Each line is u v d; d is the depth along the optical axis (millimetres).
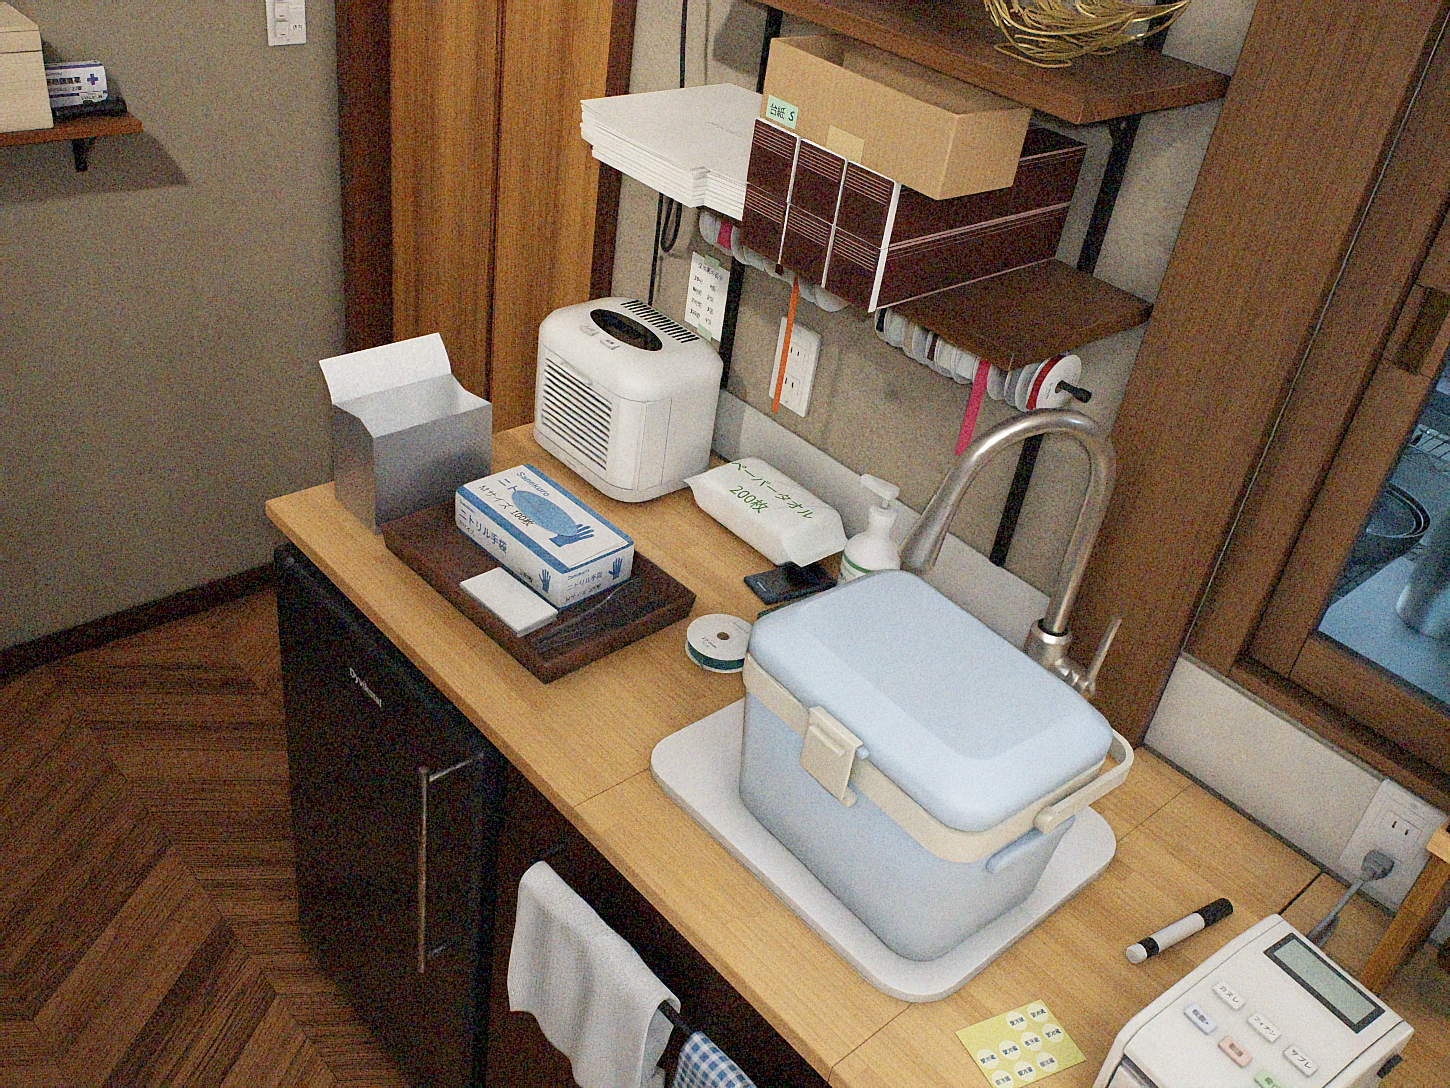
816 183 1220
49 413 2367
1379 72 1109
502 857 1510
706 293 1856
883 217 1174
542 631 1538
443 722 1475
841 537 1741
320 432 2785
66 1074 1922
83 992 2033
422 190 2444
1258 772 1426
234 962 2111
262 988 2079
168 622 2753
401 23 2328
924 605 1261
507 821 1474
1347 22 1115
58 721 2485
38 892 2170
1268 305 1238
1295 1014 1066
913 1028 1166
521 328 2339
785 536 1684
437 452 1659
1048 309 1289
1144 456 1384
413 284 2572
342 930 1944
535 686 1467
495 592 1565
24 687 2546
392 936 1795
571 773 1365
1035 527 1554
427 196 2437
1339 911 1311
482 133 2247
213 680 2631
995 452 1285
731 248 1611
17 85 1939
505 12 2101
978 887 1161
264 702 2599
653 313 1820
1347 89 1131
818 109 1198
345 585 1579
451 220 2402
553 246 2195
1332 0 1119
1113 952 1267
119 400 2444
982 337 1215
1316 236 1187
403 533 1646
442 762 1501
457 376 2554
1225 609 1402
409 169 2455
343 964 1989
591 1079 1369
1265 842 1420
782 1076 1208
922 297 1271
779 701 1213
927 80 1224
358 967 1941
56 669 2597
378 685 1571
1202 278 1278
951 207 1230
